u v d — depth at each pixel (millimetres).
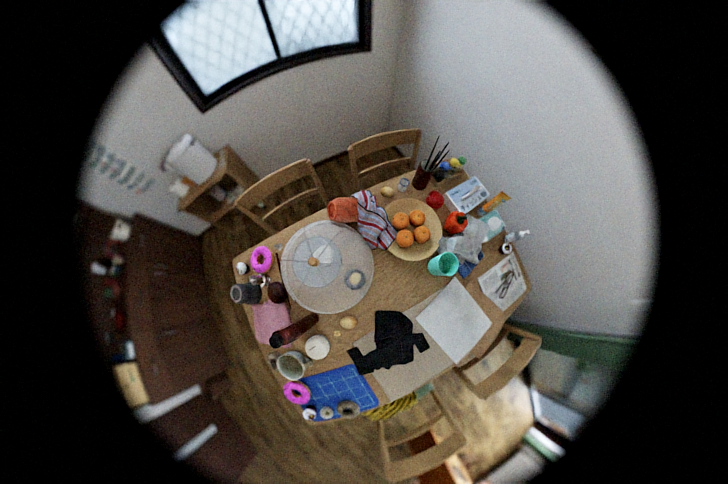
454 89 583
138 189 411
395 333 431
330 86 796
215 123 581
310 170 602
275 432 672
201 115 476
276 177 565
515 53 208
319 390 377
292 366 396
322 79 723
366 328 456
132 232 411
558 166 328
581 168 234
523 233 433
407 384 387
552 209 425
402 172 1469
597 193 199
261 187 557
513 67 259
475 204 536
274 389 856
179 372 388
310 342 391
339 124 1152
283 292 440
